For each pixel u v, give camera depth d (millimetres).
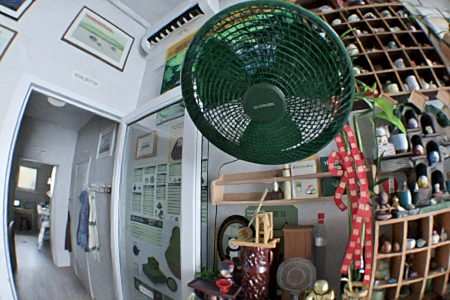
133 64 1564
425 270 234
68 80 983
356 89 534
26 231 3139
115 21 1329
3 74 508
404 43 452
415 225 326
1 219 475
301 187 650
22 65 629
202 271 679
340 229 559
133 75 1565
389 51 454
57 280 1686
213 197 792
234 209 829
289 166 731
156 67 1554
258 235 585
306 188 638
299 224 655
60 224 2430
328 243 571
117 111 1373
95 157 2004
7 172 590
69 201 2592
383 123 528
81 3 954
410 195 361
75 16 937
